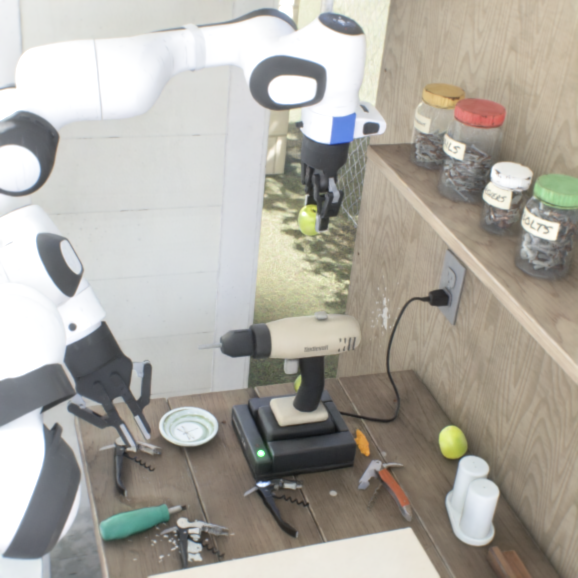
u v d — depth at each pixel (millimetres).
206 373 2158
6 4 1622
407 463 1602
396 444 1642
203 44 1452
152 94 1379
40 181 1344
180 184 1895
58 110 1348
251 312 2099
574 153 1306
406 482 1562
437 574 1314
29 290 975
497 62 1473
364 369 2092
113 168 1838
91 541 2316
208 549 1389
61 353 942
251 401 1624
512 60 1434
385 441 1646
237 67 1798
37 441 862
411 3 1734
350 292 2133
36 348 881
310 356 1499
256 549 1409
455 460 1620
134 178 1860
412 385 1793
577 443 1356
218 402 1696
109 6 1681
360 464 1588
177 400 1691
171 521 1441
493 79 1488
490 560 1424
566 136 1320
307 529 1452
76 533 2291
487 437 1598
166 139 1842
